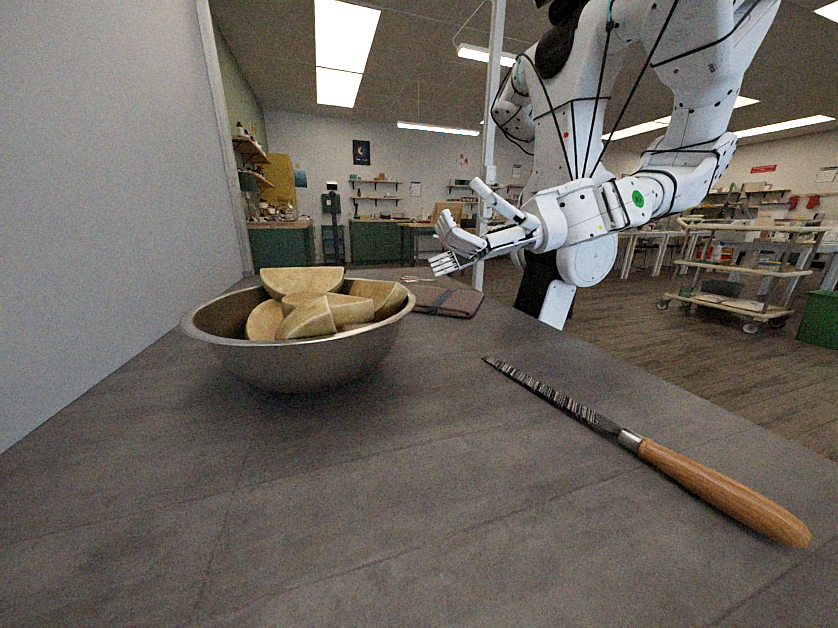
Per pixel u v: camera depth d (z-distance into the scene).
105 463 0.263
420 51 3.111
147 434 0.298
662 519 0.217
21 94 0.320
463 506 0.226
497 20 1.627
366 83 3.863
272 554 0.193
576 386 0.389
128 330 0.454
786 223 2.134
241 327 0.424
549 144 0.647
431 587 0.176
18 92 0.317
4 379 0.280
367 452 0.277
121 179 0.467
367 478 0.250
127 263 0.464
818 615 0.165
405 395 0.367
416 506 0.226
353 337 0.294
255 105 4.191
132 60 0.522
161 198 0.577
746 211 4.906
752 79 3.678
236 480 0.247
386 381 0.398
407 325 0.605
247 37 2.889
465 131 3.731
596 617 0.164
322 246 5.760
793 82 3.750
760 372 1.758
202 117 0.817
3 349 0.282
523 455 0.275
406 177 5.888
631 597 0.172
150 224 0.534
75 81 0.394
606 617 0.164
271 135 4.948
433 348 0.499
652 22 0.433
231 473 0.254
